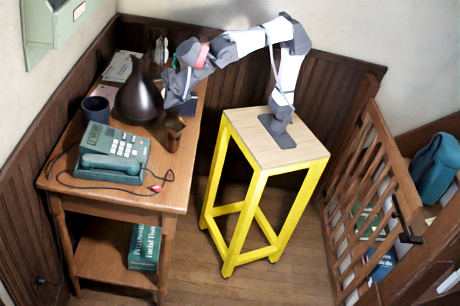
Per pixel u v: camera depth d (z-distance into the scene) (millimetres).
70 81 1140
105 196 992
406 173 1277
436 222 1133
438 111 1862
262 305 1632
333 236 1859
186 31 1624
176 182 1083
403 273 1259
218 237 1718
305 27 1611
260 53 1690
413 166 1807
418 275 1180
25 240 966
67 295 1426
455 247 1075
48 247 1168
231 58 1036
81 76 1260
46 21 761
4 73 740
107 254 1440
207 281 1678
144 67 1134
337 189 1892
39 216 1059
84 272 1355
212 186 1673
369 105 1662
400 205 1268
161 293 1377
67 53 1108
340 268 1854
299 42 1095
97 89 1356
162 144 1198
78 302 1461
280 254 1772
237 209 1892
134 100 1163
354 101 1798
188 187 1079
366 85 1682
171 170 1111
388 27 1585
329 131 1963
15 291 909
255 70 1748
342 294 1580
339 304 1600
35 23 764
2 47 707
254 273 1758
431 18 1537
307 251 1918
